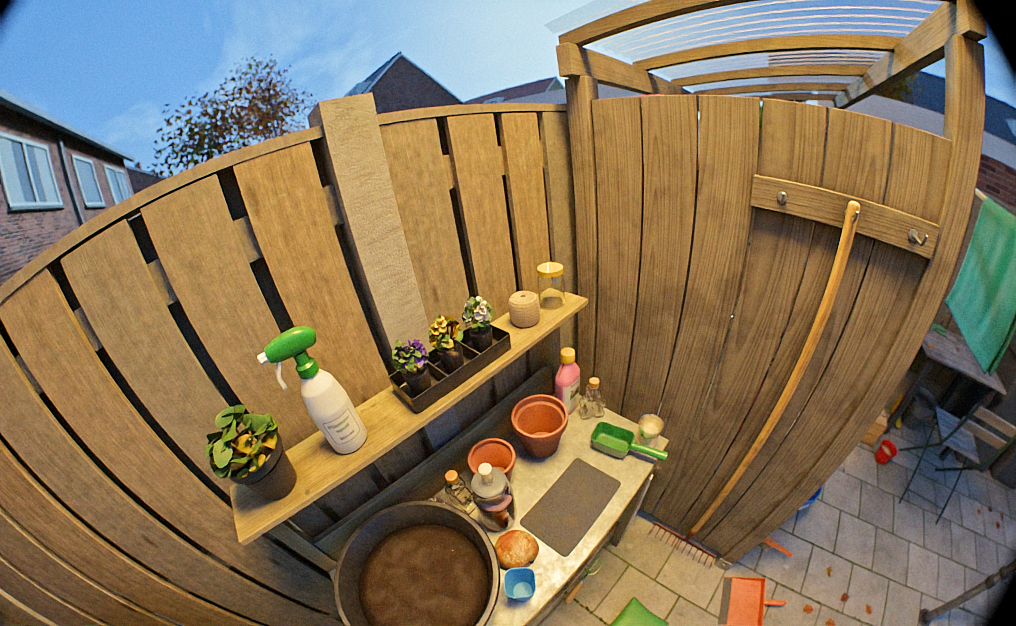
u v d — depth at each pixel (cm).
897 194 27.0
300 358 42.2
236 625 50.0
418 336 69.4
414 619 46.8
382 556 59.4
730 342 72.4
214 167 33.2
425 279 67.8
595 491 74.6
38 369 17.3
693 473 100.4
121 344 29.0
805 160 40.5
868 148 28.5
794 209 45.8
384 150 51.8
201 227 34.9
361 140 47.0
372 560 58.6
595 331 110.2
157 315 32.9
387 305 61.7
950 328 81.2
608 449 81.8
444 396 60.7
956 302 40.4
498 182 72.6
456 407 87.4
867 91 49.3
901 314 33.2
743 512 86.7
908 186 24.3
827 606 62.2
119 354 28.9
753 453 71.4
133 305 29.6
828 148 35.4
